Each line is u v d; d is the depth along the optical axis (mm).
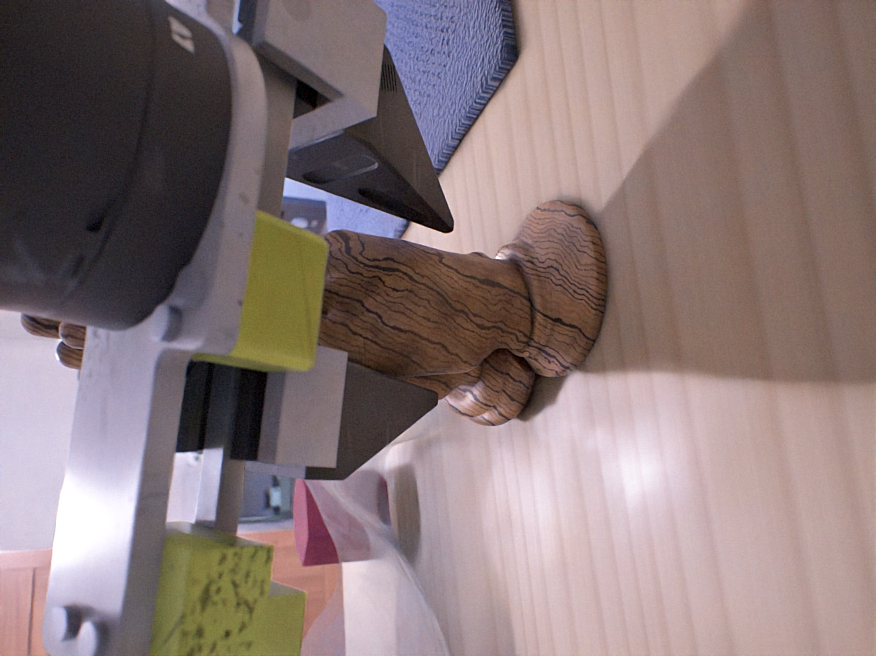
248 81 92
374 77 125
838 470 112
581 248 178
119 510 95
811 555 116
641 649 160
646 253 159
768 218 126
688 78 146
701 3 142
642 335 160
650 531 157
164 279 92
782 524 122
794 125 120
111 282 88
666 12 153
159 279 91
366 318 168
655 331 156
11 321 3254
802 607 118
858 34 109
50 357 3614
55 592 105
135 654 92
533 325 187
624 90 167
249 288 92
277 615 102
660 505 154
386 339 168
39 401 3546
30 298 87
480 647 247
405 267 178
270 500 3707
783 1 123
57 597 105
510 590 224
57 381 3602
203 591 92
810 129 117
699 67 143
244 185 90
